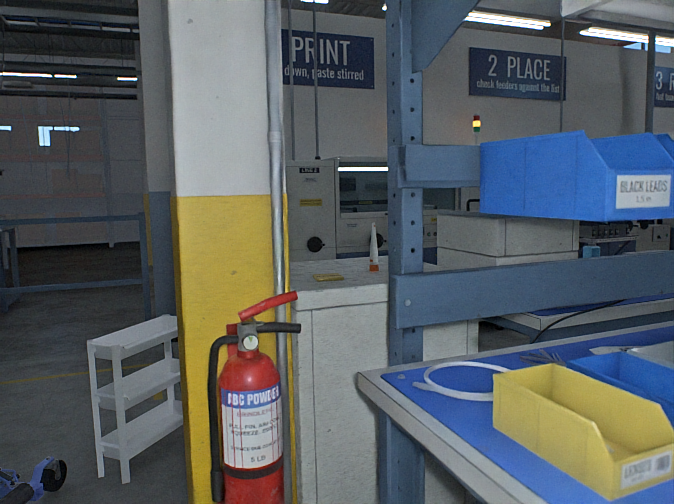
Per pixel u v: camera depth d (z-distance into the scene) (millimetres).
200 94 899
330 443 1363
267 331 898
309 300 1303
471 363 938
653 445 588
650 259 1133
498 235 1614
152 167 3980
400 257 951
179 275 933
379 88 4594
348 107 4507
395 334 988
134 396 2167
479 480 598
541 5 945
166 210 4049
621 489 530
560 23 10422
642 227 4729
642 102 5755
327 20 4363
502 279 992
